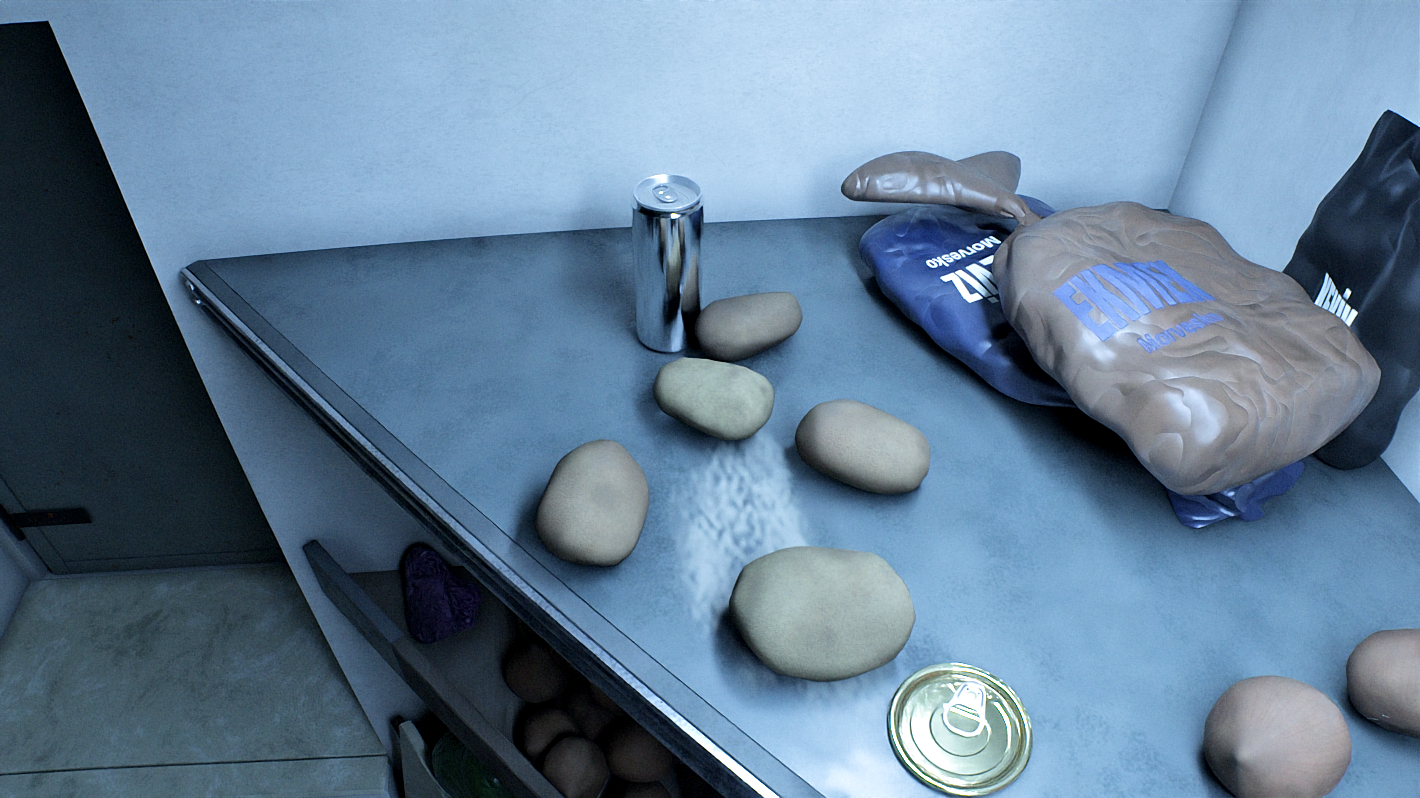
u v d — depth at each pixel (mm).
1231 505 584
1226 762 445
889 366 727
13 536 1672
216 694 1586
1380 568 581
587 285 799
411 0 696
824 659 496
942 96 810
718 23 743
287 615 1717
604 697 952
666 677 524
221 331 808
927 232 766
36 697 1561
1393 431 611
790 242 853
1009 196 712
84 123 1140
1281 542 598
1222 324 544
